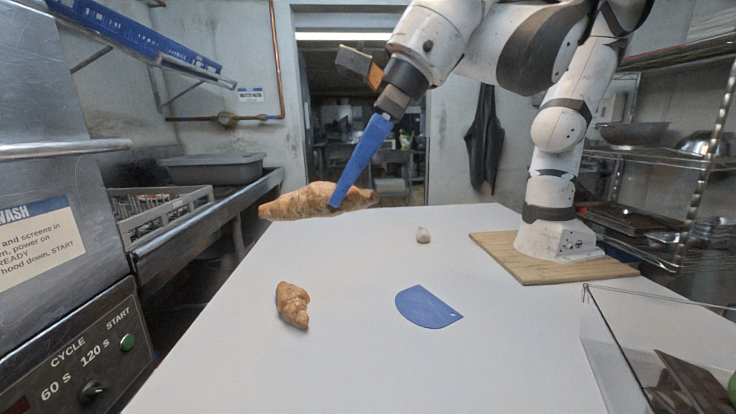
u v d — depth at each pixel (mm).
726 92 927
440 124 2118
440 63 315
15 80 441
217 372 423
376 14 2283
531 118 2163
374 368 424
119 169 1442
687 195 1437
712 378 354
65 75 518
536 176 706
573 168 684
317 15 2275
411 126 6547
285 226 1049
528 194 736
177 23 1803
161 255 744
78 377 518
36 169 464
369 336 488
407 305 567
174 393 391
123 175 1465
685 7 1410
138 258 656
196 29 1820
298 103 2000
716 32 969
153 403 377
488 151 2165
